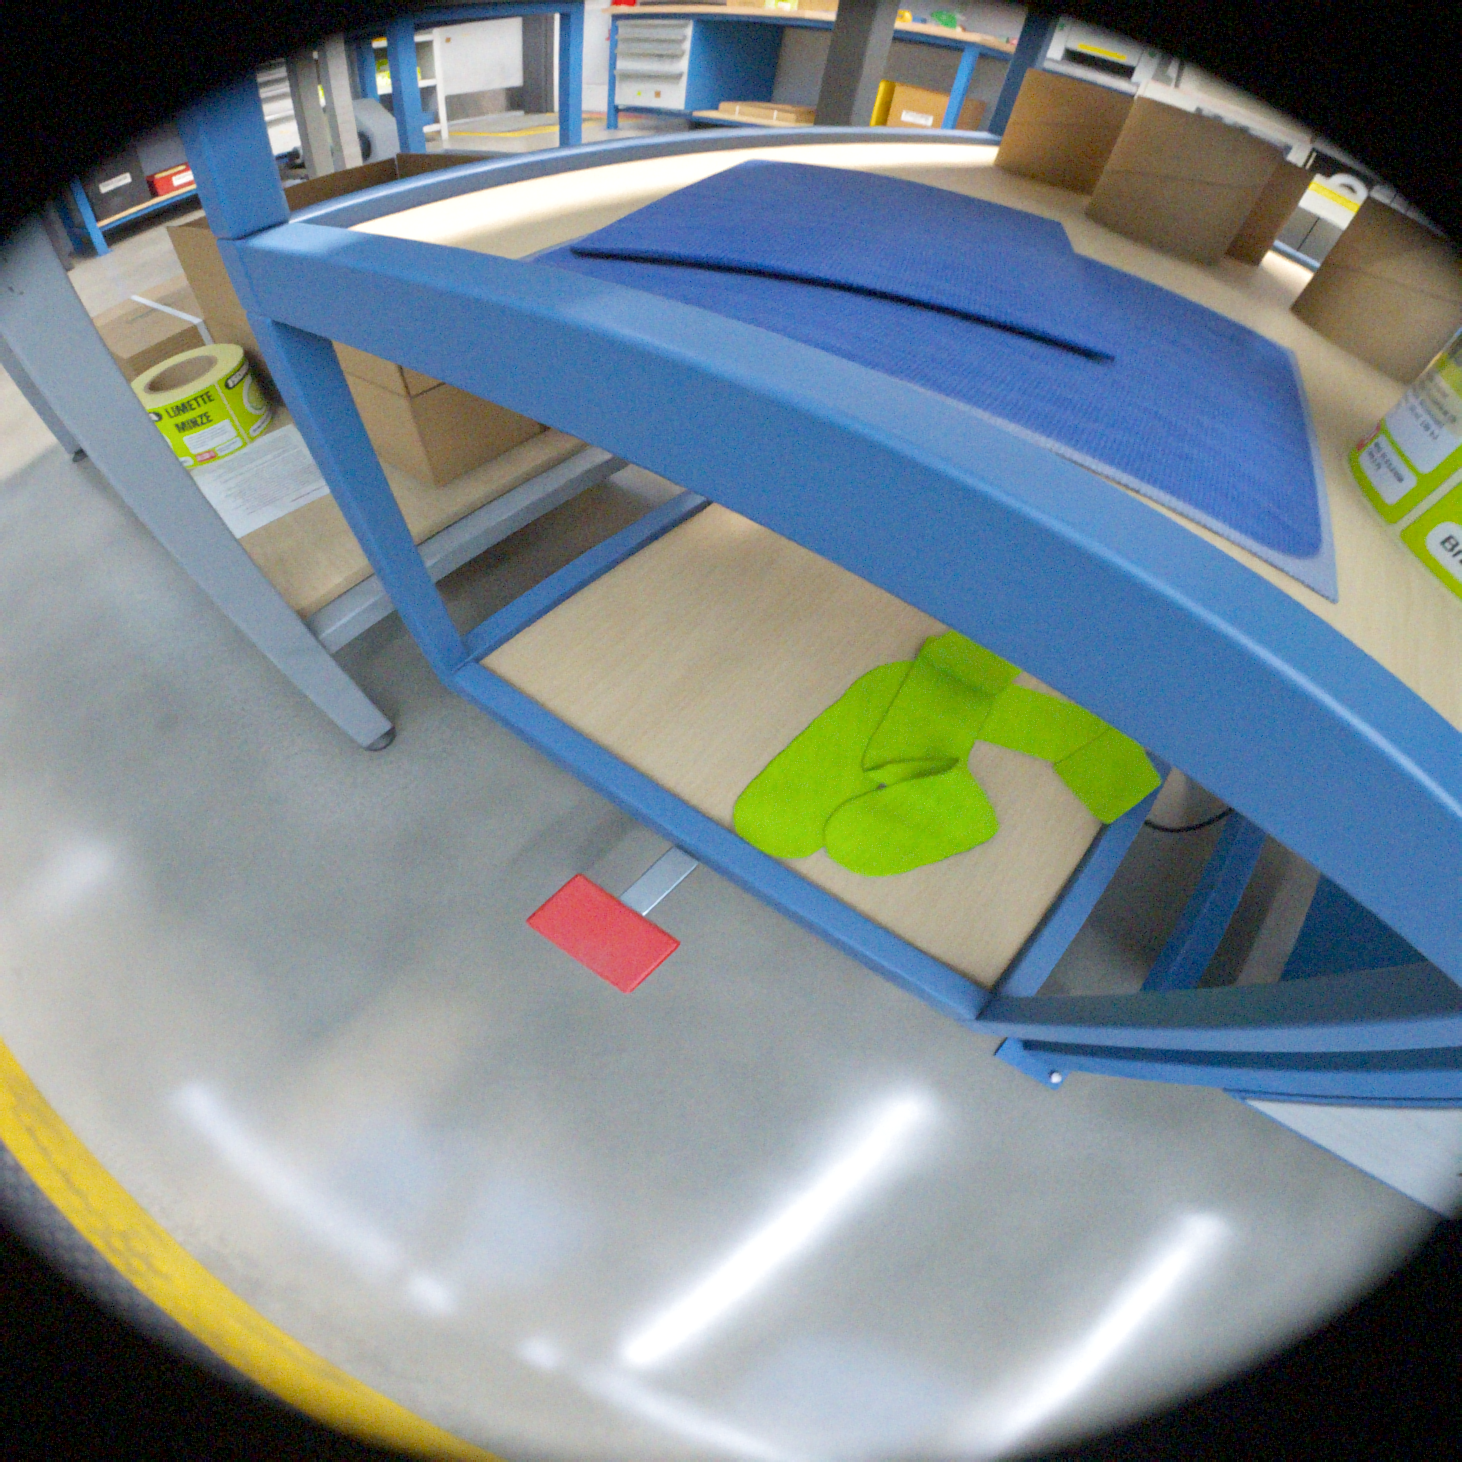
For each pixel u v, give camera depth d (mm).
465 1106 523
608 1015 580
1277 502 132
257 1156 466
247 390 552
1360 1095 244
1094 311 165
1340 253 200
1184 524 123
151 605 751
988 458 107
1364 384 210
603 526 863
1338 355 226
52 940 531
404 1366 368
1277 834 119
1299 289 303
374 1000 562
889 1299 452
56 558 781
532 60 2454
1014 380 142
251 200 145
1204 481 131
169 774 644
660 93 2136
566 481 610
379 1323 393
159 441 274
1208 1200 500
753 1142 531
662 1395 382
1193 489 128
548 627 543
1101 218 269
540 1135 518
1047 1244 482
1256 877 697
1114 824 487
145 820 615
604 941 436
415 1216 462
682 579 578
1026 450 110
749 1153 526
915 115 1841
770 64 2133
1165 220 243
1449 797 83
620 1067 557
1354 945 352
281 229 160
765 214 180
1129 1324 424
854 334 145
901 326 150
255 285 175
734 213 178
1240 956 646
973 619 131
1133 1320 426
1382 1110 235
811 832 475
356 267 140
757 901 646
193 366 536
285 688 710
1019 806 501
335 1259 424
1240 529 124
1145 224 252
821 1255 476
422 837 645
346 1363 358
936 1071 574
